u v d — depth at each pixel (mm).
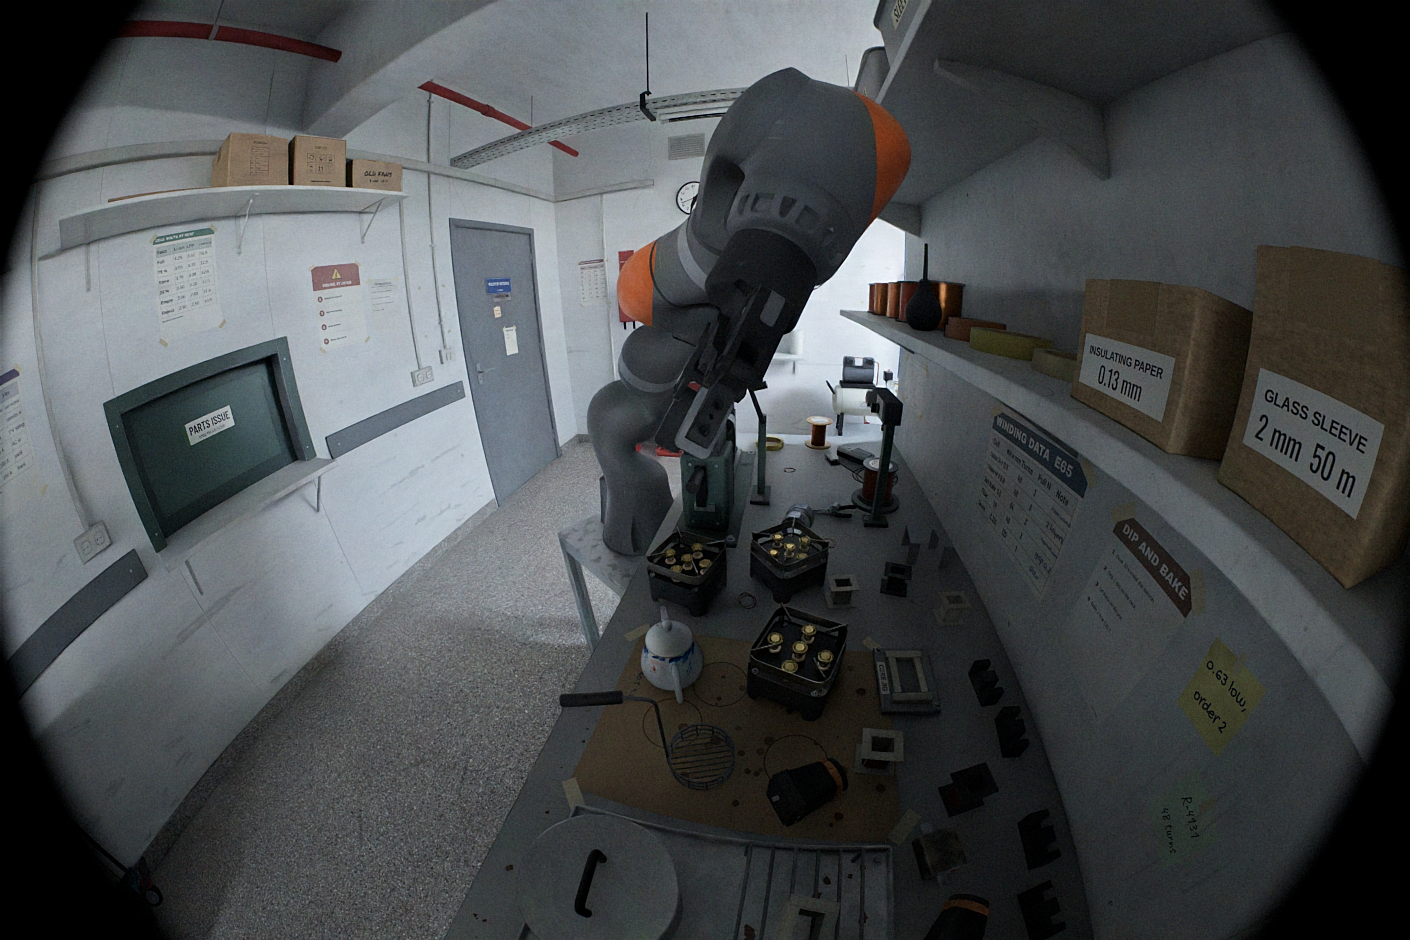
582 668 1560
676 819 355
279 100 704
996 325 471
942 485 903
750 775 406
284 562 1202
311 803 718
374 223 1518
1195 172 134
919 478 1083
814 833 328
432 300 2066
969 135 439
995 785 302
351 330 1532
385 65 776
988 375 294
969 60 248
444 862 723
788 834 331
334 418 1496
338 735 1030
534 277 3085
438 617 1775
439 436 2259
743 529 923
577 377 3858
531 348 3197
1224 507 76
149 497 591
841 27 1463
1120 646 273
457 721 1243
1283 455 53
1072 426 182
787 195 241
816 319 3226
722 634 633
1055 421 200
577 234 3285
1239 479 78
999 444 625
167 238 476
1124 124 199
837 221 250
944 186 737
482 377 2631
